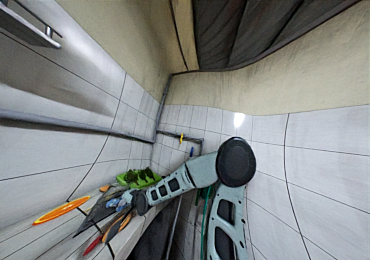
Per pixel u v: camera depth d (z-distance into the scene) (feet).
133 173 2.198
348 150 1.851
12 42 1.444
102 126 1.829
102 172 1.963
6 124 1.440
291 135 2.004
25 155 1.515
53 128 1.562
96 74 1.758
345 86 2.014
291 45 2.383
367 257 1.728
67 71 1.598
